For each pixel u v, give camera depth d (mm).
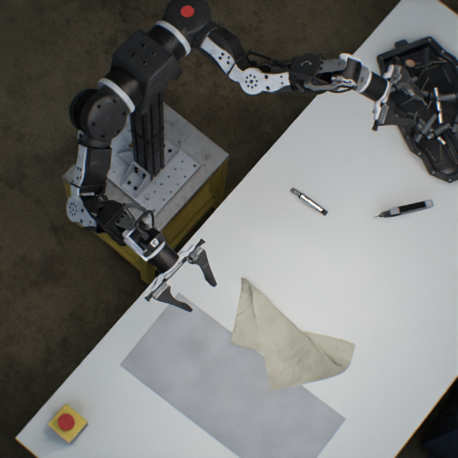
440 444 3289
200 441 2690
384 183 2903
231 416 2709
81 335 3535
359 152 2924
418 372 2764
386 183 2903
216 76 3813
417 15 3051
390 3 3928
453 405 3308
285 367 2749
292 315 2791
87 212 2491
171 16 2531
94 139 2480
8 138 3713
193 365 2741
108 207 2455
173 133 3241
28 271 3586
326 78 2449
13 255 3599
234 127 3762
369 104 2965
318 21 3892
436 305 2815
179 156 3211
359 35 3884
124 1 3880
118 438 2682
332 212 2873
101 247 3621
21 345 3516
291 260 2832
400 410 2734
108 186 3185
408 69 2985
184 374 2733
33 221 3635
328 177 2900
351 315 2798
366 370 2759
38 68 3792
